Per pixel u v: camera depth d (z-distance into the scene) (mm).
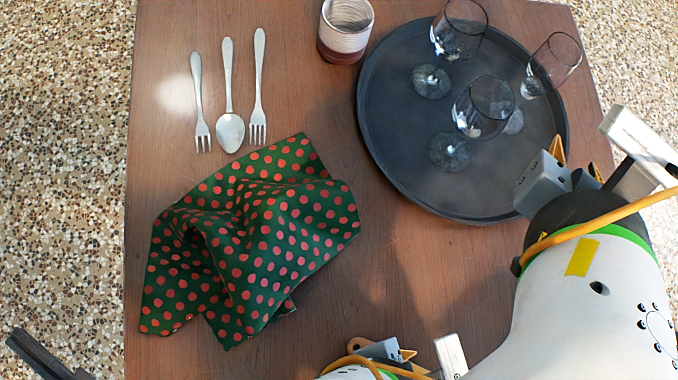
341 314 749
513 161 804
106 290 1504
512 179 797
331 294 756
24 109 1650
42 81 1675
